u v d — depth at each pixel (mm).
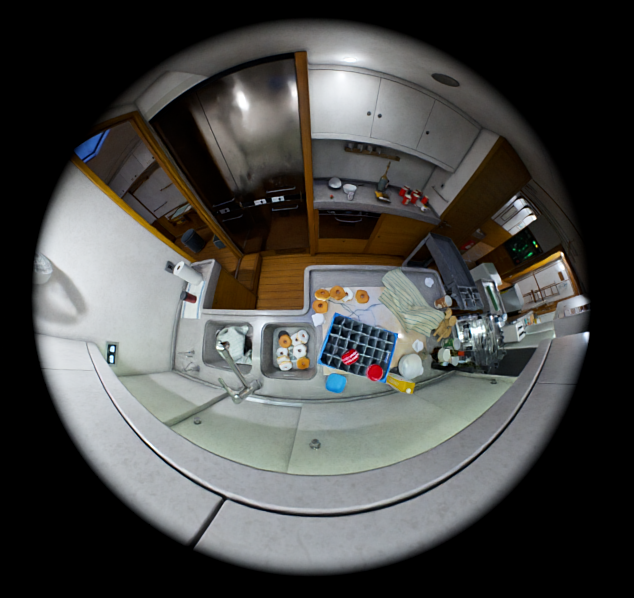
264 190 893
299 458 193
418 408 323
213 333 775
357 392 557
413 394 444
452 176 605
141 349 384
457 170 513
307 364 749
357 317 691
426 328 630
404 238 1428
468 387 302
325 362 532
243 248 1660
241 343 759
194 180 616
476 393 232
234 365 463
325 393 566
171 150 301
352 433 287
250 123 357
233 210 1048
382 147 759
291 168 726
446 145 367
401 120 349
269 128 415
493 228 1484
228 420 328
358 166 1034
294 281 1798
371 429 289
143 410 72
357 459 175
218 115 241
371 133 526
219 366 647
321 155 945
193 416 275
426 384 507
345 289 713
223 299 984
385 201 1032
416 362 546
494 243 1923
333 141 785
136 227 327
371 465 146
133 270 362
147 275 466
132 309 360
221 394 493
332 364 536
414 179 1011
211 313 703
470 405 197
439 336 613
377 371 417
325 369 608
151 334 478
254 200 983
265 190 895
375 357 525
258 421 368
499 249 1096
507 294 861
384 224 1258
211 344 739
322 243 1658
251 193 900
